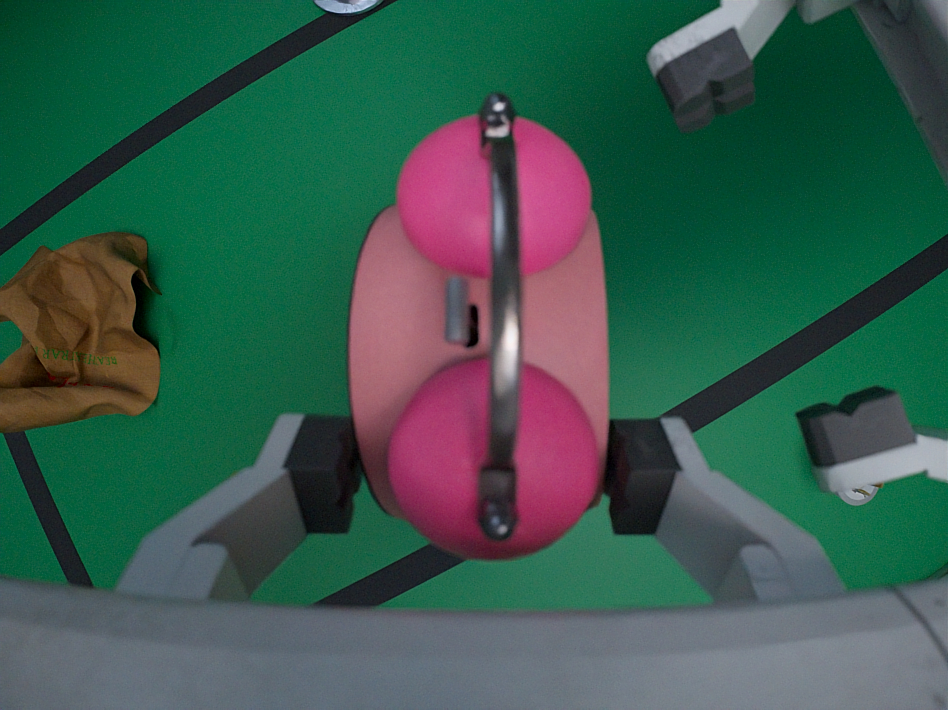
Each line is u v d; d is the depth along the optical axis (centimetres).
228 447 44.4
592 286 9.5
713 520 8.1
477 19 45.8
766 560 6.9
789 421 41.7
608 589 41.7
